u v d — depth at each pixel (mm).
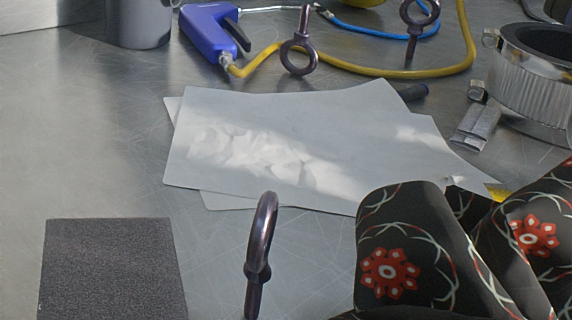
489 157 424
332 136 445
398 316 230
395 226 261
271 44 592
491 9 741
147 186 383
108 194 375
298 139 439
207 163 407
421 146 434
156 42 596
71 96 498
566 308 264
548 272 269
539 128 446
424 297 246
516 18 711
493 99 482
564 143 437
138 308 258
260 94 508
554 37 502
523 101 454
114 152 420
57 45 602
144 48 594
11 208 360
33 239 335
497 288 233
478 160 420
